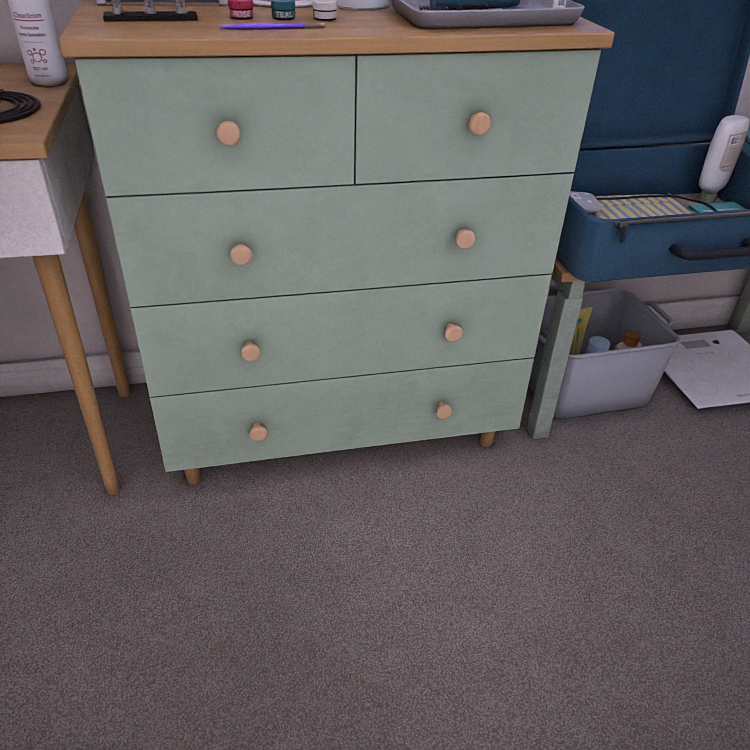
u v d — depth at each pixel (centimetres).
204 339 121.3
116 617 122.4
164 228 107.7
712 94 155.6
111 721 108.2
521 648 119.8
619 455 159.0
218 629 121.0
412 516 142.6
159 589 127.1
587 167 153.4
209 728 107.6
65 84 118.9
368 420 141.0
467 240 116.8
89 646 117.9
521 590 129.1
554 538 139.1
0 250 104.7
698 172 160.2
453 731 108.3
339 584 128.9
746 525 143.6
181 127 99.3
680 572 133.6
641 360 161.1
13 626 120.6
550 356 148.3
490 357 137.5
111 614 122.8
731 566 135.2
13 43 126.8
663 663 118.6
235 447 138.0
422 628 122.2
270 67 96.9
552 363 148.8
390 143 107.0
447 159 110.5
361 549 135.5
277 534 137.8
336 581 129.4
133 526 138.5
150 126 98.4
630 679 116.1
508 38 100.7
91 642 118.5
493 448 159.6
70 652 117.0
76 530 137.4
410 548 136.0
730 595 129.9
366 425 141.7
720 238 130.3
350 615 123.8
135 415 165.1
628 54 147.3
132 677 113.8
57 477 148.5
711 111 157.5
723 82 154.8
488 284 126.7
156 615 122.8
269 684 113.4
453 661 117.5
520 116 108.7
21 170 98.5
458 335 128.8
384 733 107.7
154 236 108.2
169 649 117.8
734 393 174.8
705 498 149.2
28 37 112.5
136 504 143.1
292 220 111.3
